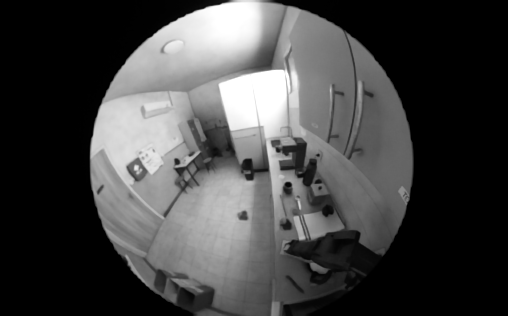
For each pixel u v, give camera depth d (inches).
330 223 16.48
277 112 61.31
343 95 5.44
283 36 21.80
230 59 51.93
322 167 28.43
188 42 18.32
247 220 54.90
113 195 18.20
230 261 33.67
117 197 21.14
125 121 28.01
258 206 62.75
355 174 13.41
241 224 52.99
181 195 82.92
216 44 28.69
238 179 91.65
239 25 16.14
